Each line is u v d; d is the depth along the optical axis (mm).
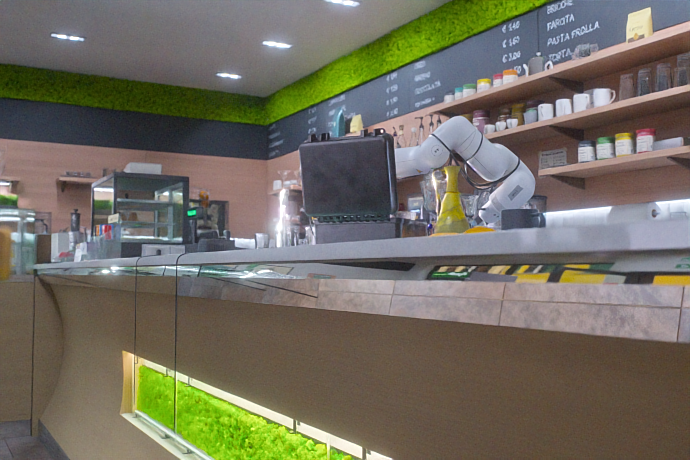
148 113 7112
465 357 1006
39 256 4532
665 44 3310
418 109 5304
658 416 753
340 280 1124
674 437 744
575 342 811
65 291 3928
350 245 1079
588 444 854
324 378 1428
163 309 2304
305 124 6910
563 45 4094
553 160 4143
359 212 1498
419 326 1071
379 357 1215
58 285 4049
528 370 902
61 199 6690
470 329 967
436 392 1100
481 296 855
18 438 4214
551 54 4172
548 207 4169
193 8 5131
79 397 3726
